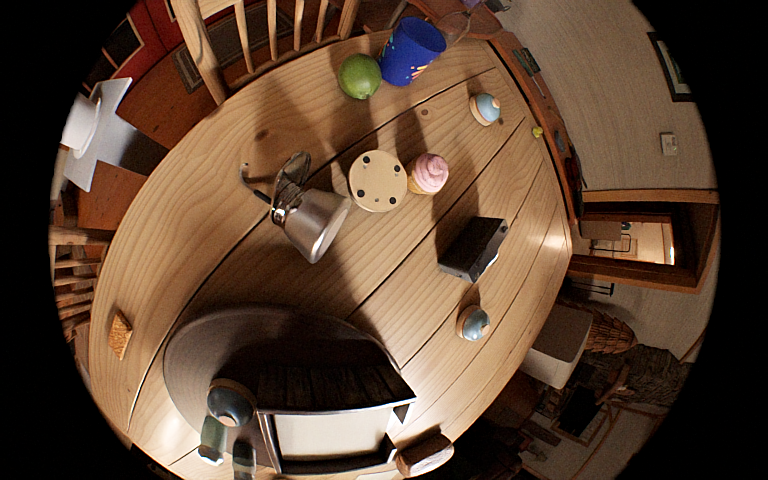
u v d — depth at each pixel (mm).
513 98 450
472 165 366
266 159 223
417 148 312
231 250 211
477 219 352
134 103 376
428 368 346
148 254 149
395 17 369
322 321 224
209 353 162
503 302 434
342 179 266
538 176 498
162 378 134
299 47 365
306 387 174
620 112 452
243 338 184
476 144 371
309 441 162
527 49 641
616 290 1054
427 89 319
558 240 589
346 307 275
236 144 204
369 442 199
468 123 362
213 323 168
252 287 222
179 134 619
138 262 139
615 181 729
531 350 1053
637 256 2210
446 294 350
